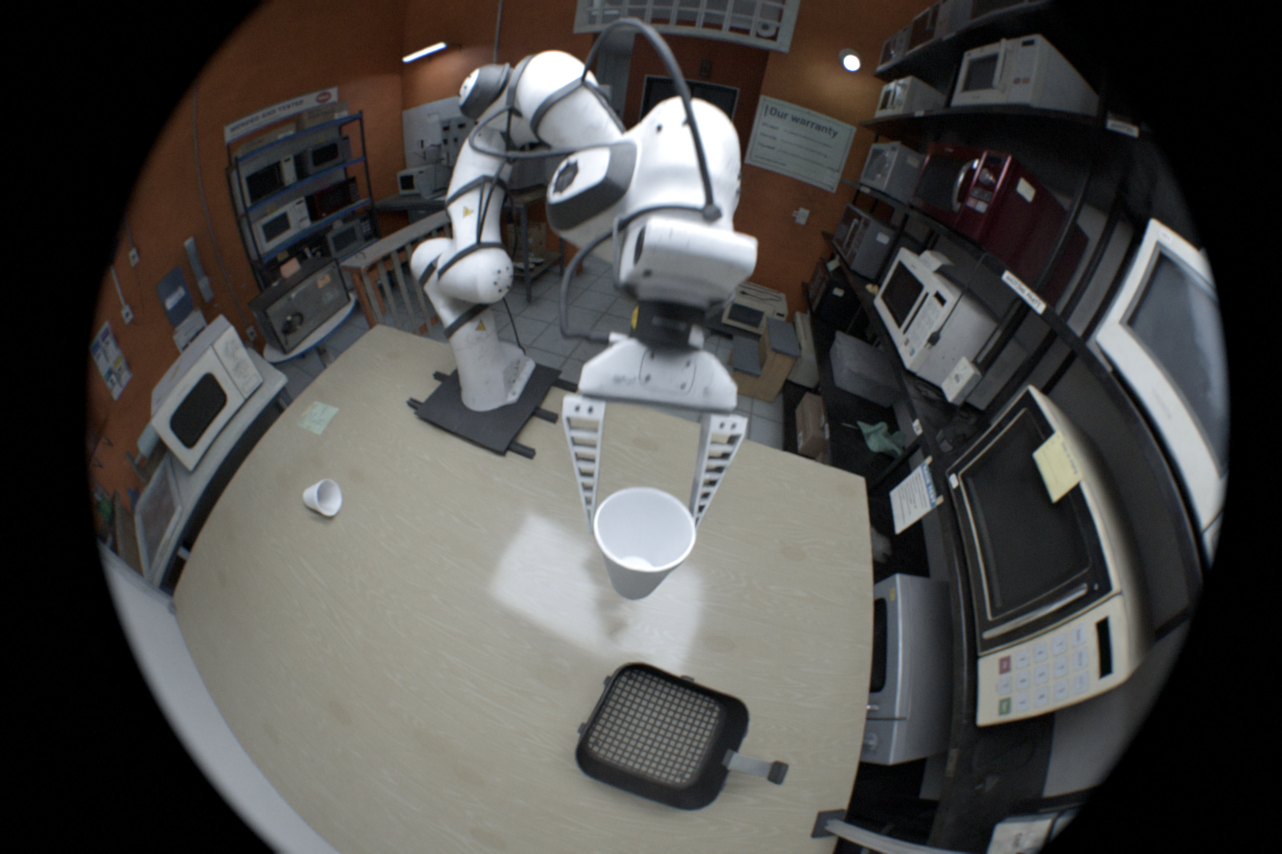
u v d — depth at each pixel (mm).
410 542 526
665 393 240
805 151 1737
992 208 453
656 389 238
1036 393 346
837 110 1442
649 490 280
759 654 498
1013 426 395
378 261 1355
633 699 422
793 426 1953
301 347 927
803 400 1945
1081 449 271
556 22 1295
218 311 964
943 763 381
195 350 348
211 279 796
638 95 2511
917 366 815
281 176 940
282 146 893
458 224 455
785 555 639
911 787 378
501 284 518
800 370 2151
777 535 669
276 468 516
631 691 436
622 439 782
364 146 1508
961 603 386
